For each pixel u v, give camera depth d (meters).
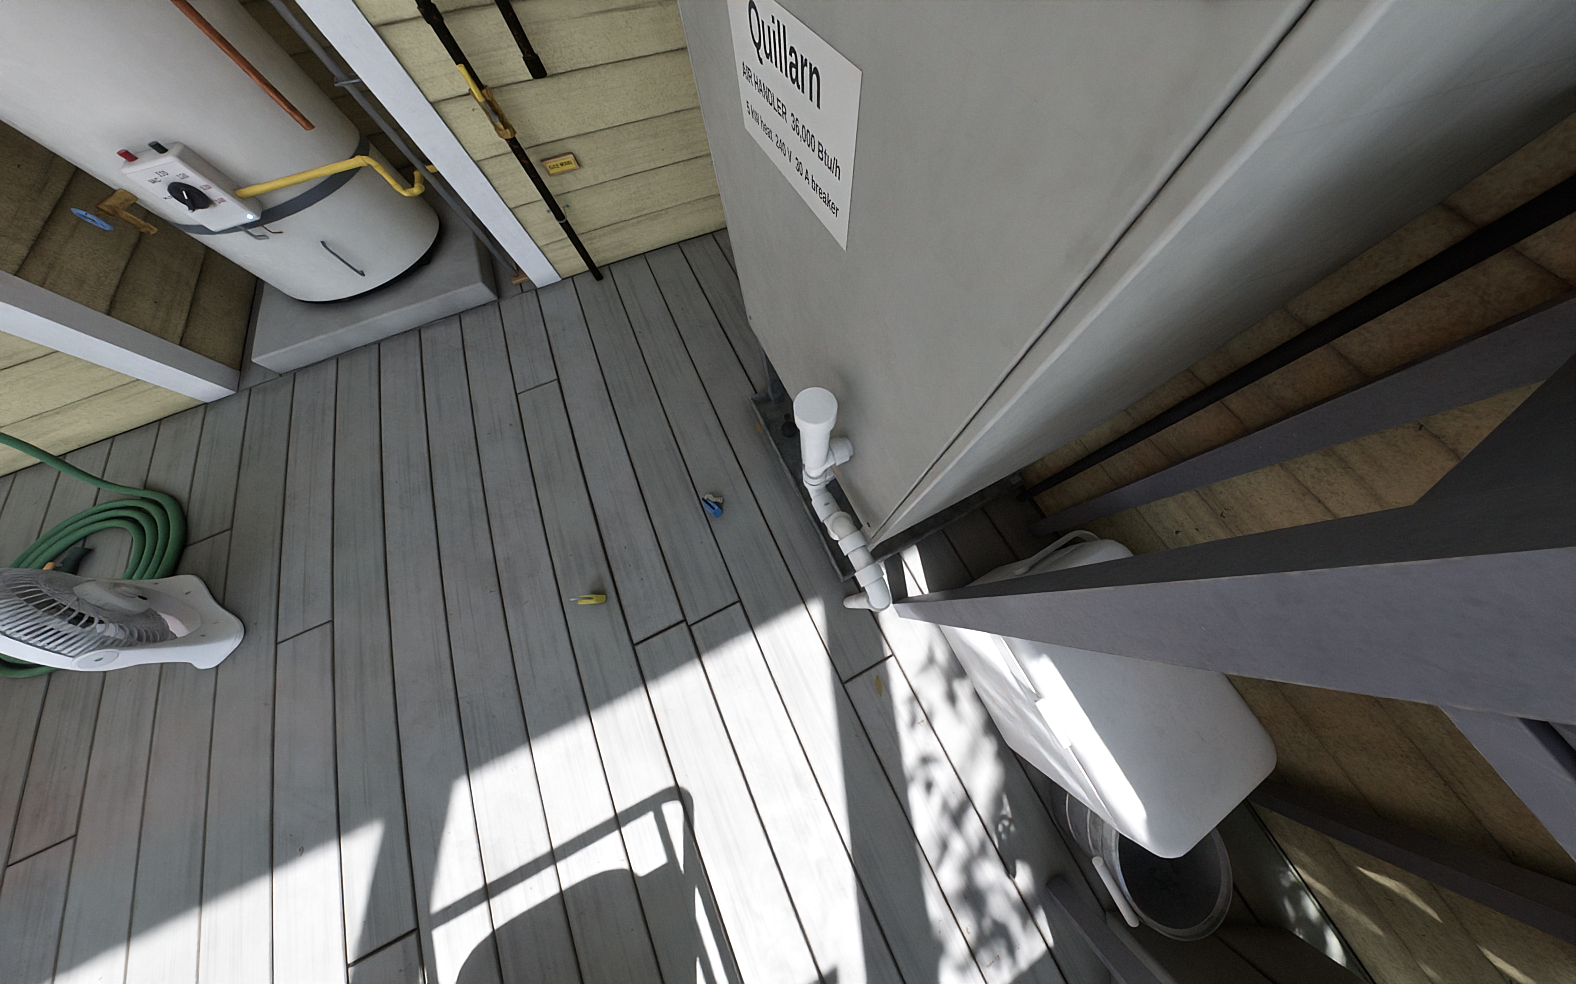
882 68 0.142
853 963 0.570
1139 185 0.087
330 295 0.960
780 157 0.261
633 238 1.150
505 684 0.714
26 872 0.566
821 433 0.319
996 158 0.117
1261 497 0.465
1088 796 0.458
